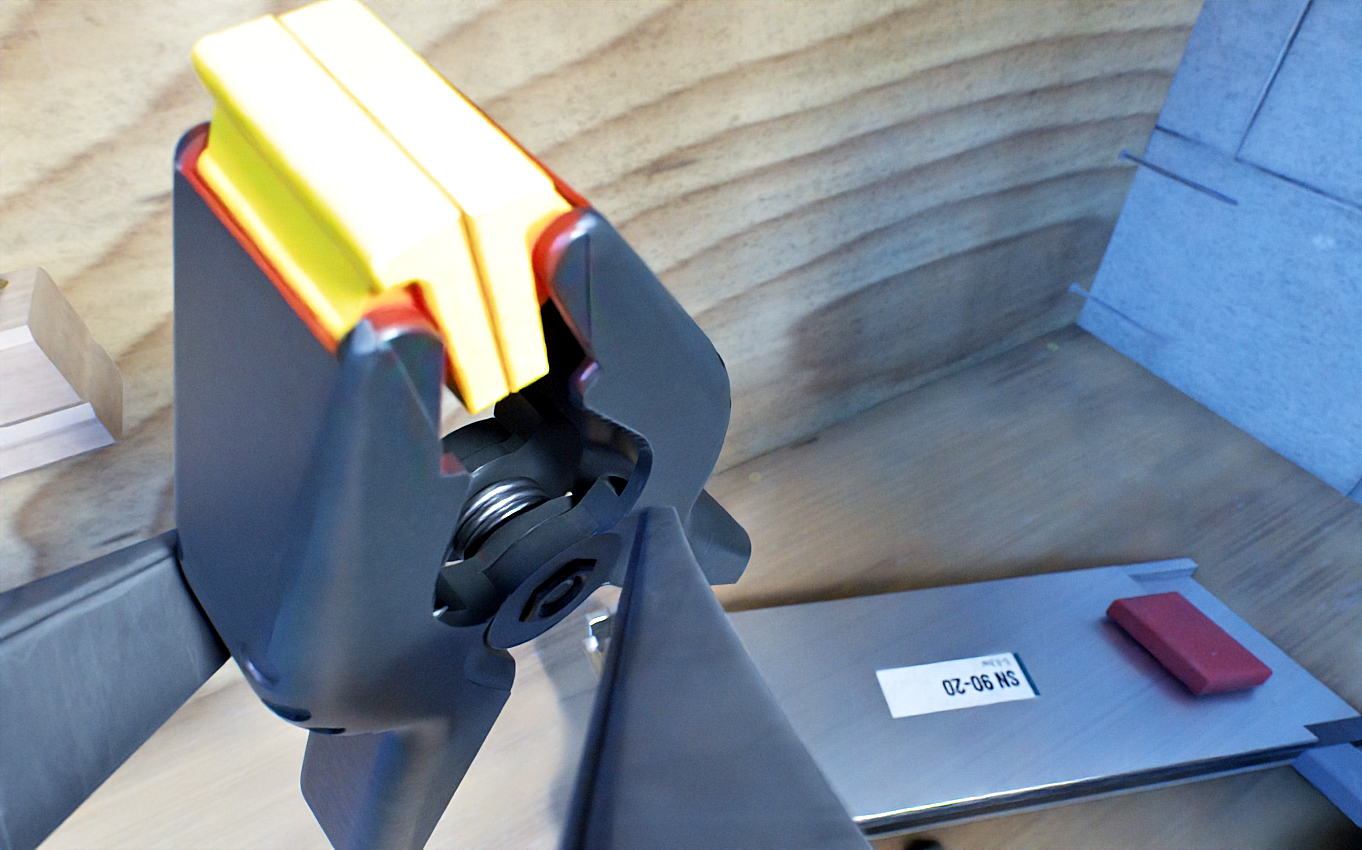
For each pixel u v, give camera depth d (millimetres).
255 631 68
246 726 380
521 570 95
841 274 443
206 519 70
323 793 132
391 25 256
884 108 383
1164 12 441
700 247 379
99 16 220
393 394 51
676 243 371
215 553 70
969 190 453
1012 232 499
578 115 307
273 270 52
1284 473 482
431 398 55
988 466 493
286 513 58
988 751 316
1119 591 383
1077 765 313
